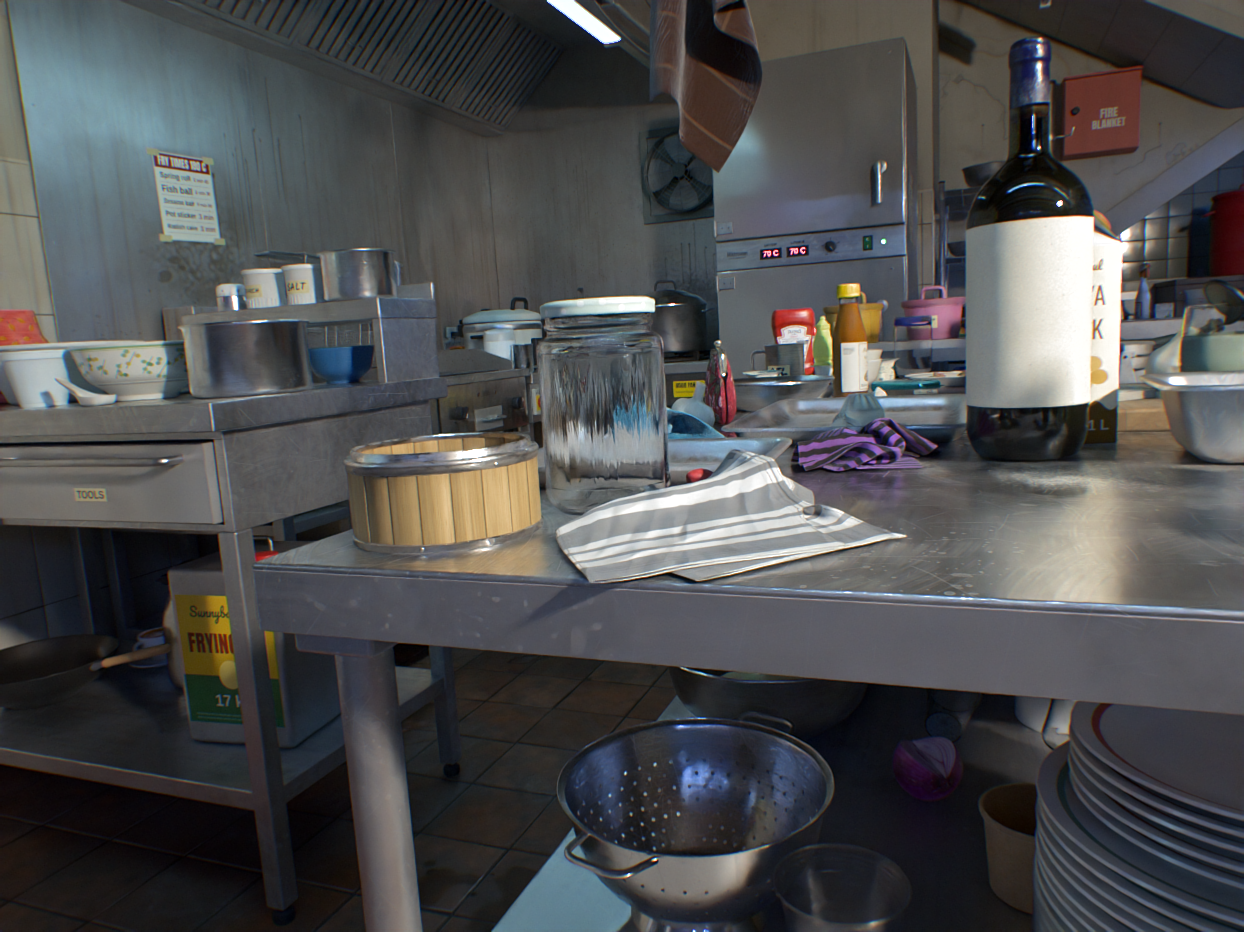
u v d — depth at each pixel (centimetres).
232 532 140.6
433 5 334.9
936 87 409.9
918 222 376.6
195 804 194.9
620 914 78.6
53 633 235.6
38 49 230.6
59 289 236.0
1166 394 75.4
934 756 94.3
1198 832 50.4
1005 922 74.6
